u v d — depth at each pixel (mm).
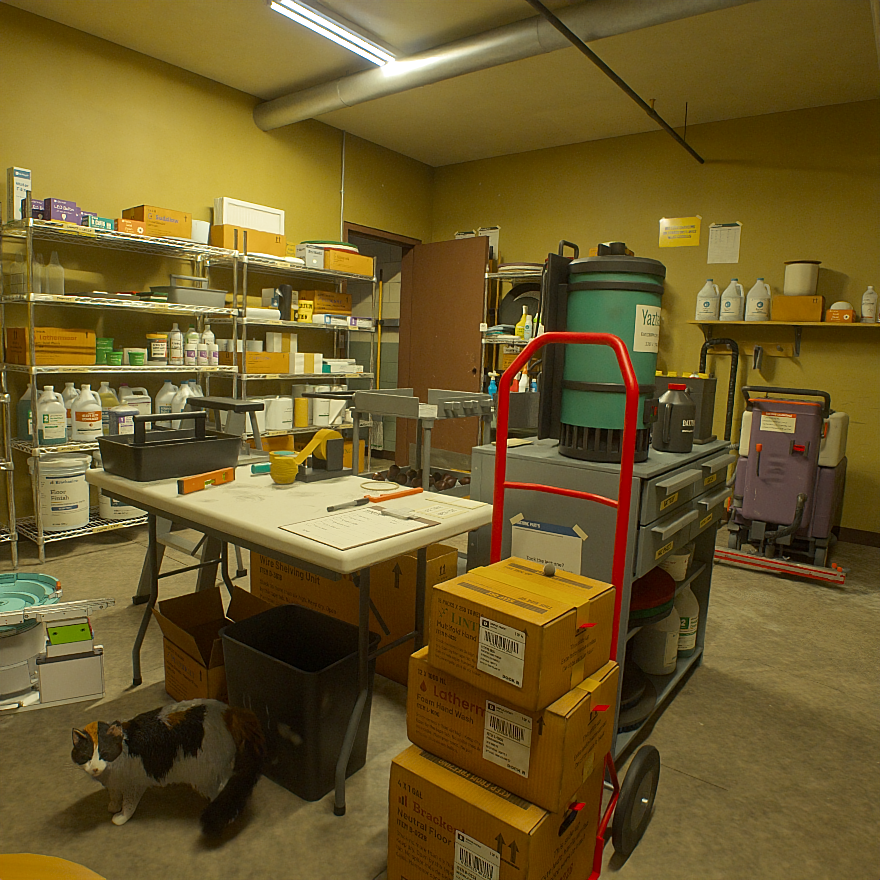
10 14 3130
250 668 1642
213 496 1745
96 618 2594
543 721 1132
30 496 3520
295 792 1613
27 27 3203
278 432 4284
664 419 1896
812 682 2291
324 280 5087
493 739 1199
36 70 3270
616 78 3219
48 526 3247
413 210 5838
